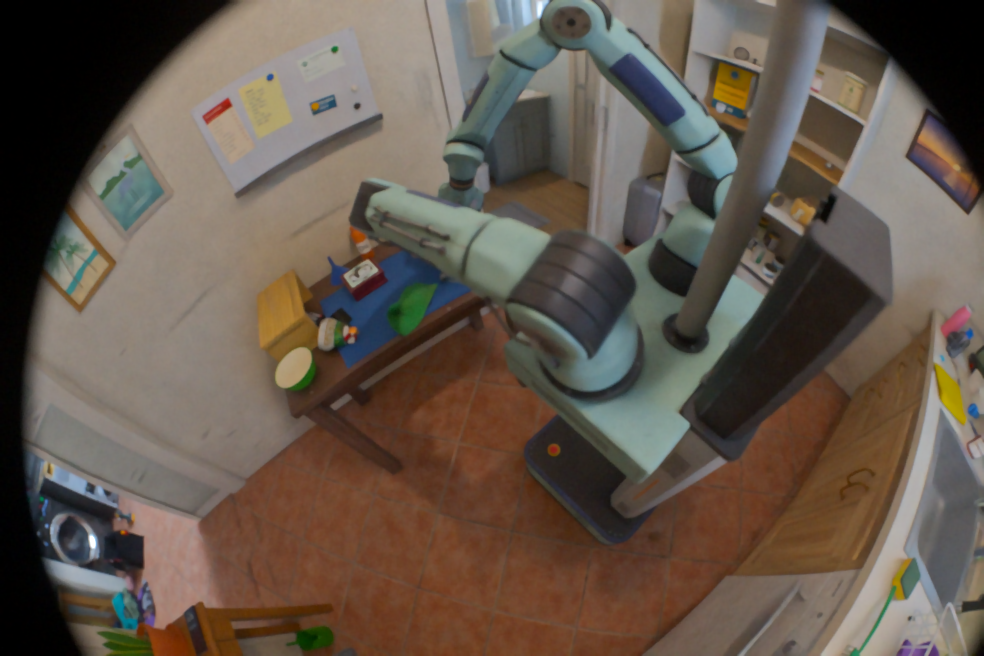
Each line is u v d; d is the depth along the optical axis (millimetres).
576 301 299
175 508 1235
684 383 497
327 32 423
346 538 1404
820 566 656
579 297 299
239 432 1339
